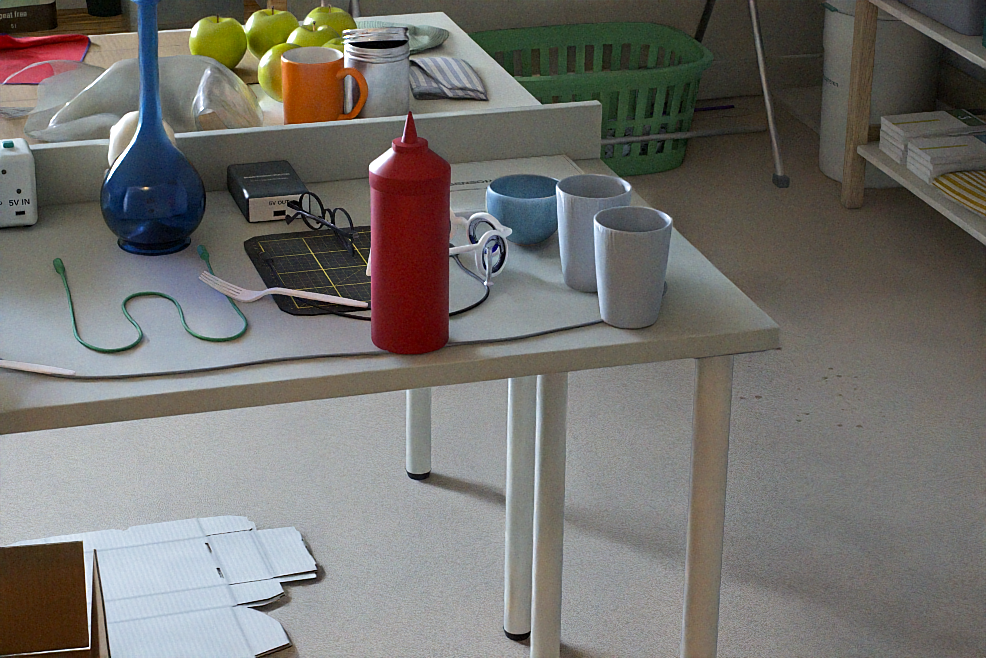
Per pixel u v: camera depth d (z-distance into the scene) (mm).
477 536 3603
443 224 2335
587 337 2420
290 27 3258
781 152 5309
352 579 3474
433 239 2329
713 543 2569
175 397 2283
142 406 2277
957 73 5597
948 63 5656
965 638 3343
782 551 3573
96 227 2693
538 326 2445
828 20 5037
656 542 3594
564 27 5315
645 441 3919
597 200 2479
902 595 3454
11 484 3741
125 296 2504
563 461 3091
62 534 3589
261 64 3103
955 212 4550
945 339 4335
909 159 4771
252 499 3705
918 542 3606
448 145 2876
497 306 2493
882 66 4980
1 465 3802
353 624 3354
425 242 2326
